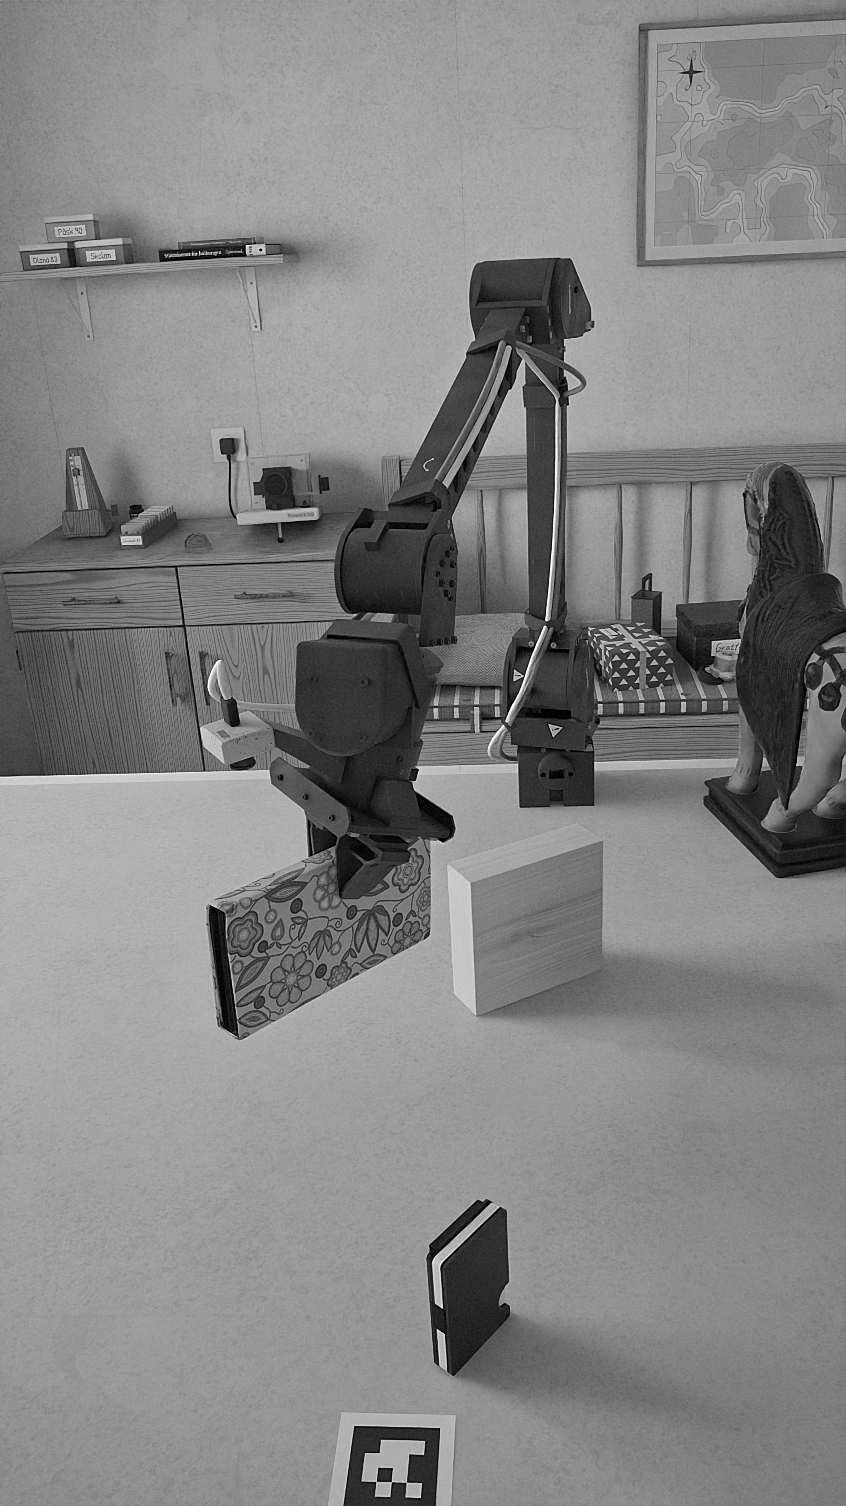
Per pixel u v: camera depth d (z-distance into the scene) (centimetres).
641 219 266.1
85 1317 70.2
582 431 287.8
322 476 296.2
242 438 292.7
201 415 291.9
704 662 267.9
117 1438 62.7
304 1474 60.3
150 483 299.5
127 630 269.9
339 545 77.3
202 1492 59.6
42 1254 74.9
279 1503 58.9
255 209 272.1
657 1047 91.1
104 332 285.2
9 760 333.8
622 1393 63.7
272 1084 89.4
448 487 83.8
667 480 285.4
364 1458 60.9
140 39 259.2
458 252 273.2
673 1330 67.3
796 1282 69.8
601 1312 68.7
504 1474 59.8
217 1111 86.9
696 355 279.1
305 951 80.3
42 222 275.9
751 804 121.1
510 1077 88.7
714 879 114.2
